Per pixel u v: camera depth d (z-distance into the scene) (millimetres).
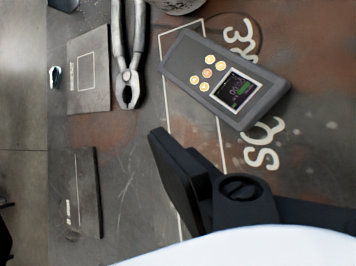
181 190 70
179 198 77
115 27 393
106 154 401
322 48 221
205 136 287
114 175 383
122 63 377
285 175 230
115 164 384
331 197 207
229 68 251
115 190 379
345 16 213
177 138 312
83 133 448
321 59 220
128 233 352
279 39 244
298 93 229
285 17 243
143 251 331
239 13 274
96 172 409
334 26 217
